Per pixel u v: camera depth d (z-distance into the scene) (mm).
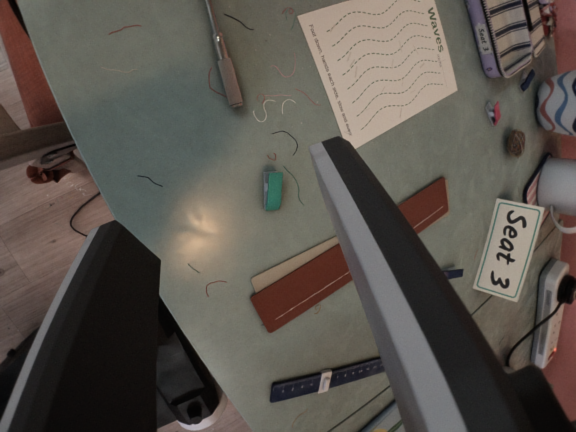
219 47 159
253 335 218
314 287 228
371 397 300
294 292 221
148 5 145
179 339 769
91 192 772
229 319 207
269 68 181
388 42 213
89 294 50
